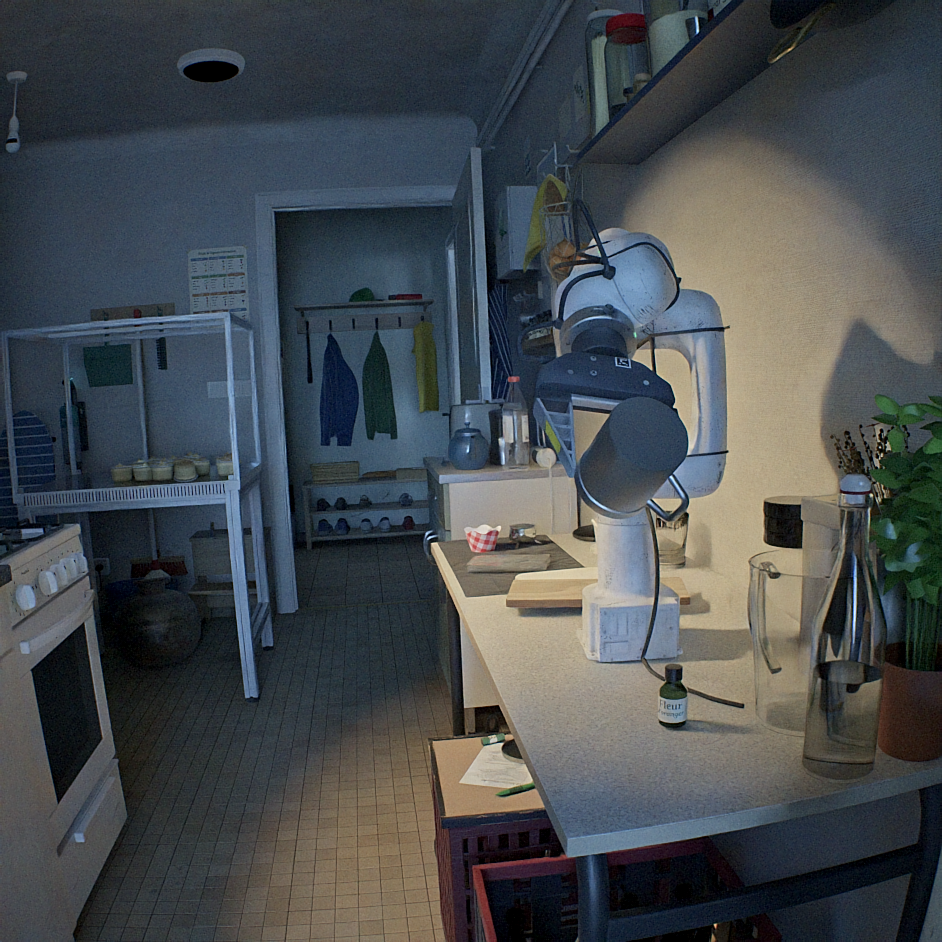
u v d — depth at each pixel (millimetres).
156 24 2539
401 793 2221
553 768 764
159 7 2407
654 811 669
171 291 3882
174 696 2995
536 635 1184
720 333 1017
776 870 1271
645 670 1014
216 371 3959
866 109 908
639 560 1072
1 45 2436
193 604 3422
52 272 3790
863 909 995
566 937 1276
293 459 6032
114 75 2949
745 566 1392
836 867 744
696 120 1425
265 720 2763
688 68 1157
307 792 2236
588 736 832
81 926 1561
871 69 878
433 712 2799
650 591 1084
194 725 2719
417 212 5914
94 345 3865
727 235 1363
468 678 2518
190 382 3950
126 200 3793
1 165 3671
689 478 1032
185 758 2455
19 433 3820
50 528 1709
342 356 5891
